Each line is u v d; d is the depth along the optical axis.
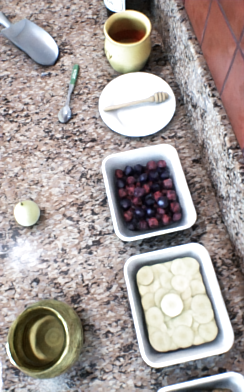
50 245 0.603
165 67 0.737
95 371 0.524
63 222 0.618
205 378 0.465
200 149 0.643
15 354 0.454
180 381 0.513
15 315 0.562
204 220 0.604
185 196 0.574
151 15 0.797
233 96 0.480
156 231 0.590
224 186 0.555
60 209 0.628
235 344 0.527
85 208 0.626
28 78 0.747
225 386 0.500
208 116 0.560
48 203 0.633
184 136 0.671
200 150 0.645
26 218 0.584
